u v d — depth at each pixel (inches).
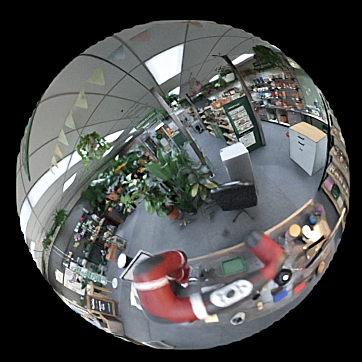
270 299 8.40
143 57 19.86
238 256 23.69
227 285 7.28
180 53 26.66
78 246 94.20
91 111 32.68
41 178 20.93
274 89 67.43
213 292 6.90
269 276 5.88
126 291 60.87
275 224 46.20
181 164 84.59
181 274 25.17
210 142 186.70
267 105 99.89
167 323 3.96
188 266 29.48
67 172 56.53
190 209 90.66
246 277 7.22
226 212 75.53
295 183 49.72
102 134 73.05
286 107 63.80
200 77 93.46
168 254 14.27
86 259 93.51
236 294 5.68
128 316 33.61
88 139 35.59
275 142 86.24
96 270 89.42
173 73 51.70
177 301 6.57
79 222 116.76
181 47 20.66
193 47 22.72
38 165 14.99
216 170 118.71
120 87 33.61
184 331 18.34
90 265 92.56
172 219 100.37
